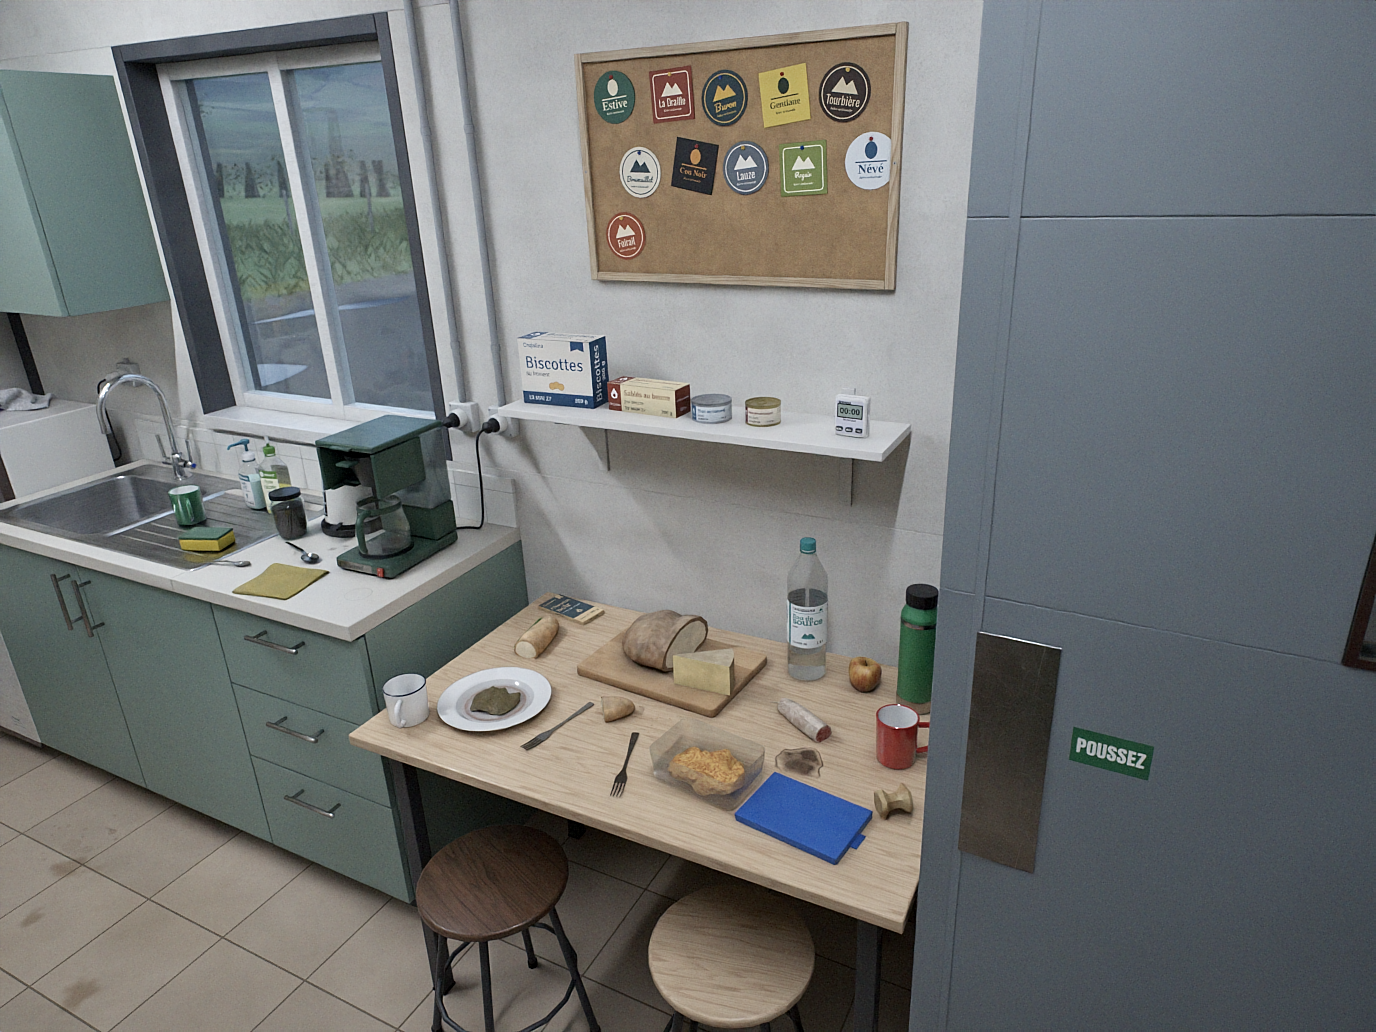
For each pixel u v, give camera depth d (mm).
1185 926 1156
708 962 1661
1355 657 954
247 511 2650
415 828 1971
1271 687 1006
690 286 1968
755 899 1795
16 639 2799
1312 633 967
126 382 3003
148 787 2735
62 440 2964
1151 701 1077
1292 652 983
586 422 1958
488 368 2313
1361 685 962
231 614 2197
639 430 1901
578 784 1694
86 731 2799
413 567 2235
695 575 2236
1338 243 844
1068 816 1183
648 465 2186
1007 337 1013
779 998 1588
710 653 1934
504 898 1822
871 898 1415
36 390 3345
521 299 2190
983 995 1355
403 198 2249
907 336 1787
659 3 1787
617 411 1999
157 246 2748
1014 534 1088
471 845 1965
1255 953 1123
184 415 2983
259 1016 2120
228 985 2203
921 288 1742
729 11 1730
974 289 1014
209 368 2886
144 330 2923
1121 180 910
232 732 2392
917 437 1849
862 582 2025
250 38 2298
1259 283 884
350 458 2118
